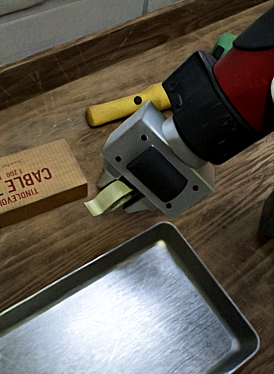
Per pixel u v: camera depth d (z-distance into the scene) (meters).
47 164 0.548
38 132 0.628
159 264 0.524
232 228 0.575
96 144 0.630
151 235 0.525
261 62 0.298
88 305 0.482
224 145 0.340
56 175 0.539
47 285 0.493
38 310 0.468
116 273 0.510
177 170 0.380
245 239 0.567
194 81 0.349
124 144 0.374
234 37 0.724
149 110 0.378
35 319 0.465
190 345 0.471
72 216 0.552
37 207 0.528
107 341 0.462
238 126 0.326
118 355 0.455
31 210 0.527
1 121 0.631
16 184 0.523
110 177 0.418
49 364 0.440
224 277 0.530
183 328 0.481
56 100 0.672
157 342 0.468
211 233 0.565
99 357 0.451
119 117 0.646
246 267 0.543
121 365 0.449
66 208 0.558
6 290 0.483
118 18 0.686
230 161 0.646
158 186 0.375
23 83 0.628
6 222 0.521
